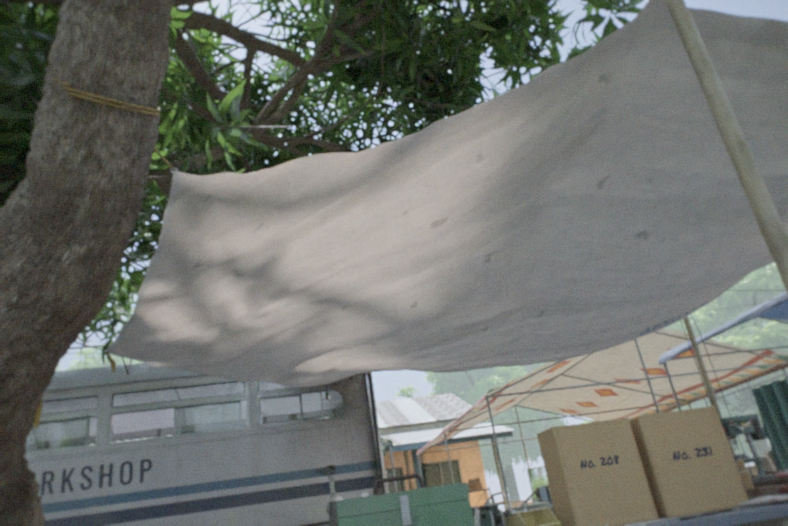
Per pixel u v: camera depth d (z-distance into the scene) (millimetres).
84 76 2022
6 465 2281
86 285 2234
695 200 2967
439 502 1597
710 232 3154
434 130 2375
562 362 10206
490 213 2790
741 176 1939
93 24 1995
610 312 3824
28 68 3266
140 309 2874
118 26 2022
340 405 8450
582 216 3026
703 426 1819
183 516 5468
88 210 2126
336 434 5964
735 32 2492
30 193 2100
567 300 3611
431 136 2393
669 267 3324
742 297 26759
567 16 7495
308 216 2552
